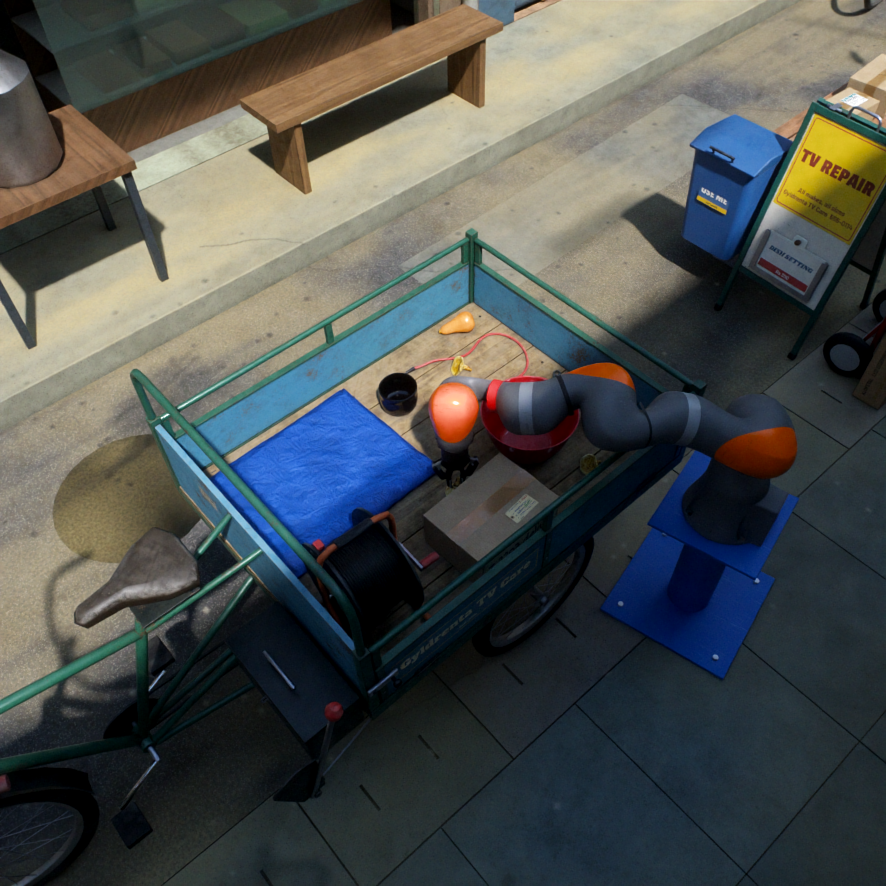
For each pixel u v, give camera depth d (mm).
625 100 4869
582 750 2566
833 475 3177
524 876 2354
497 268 3975
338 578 1910
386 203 4126
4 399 3358
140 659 2074
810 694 2654
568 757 2554
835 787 2478
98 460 3323
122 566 1901
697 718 2617
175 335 3738
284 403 2598
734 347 3609
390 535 1972
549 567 2305
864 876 2329
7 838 2456
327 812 2475
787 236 3396
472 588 2042
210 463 2535
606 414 2040
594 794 2485
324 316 3804
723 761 2533
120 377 3603
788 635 2780
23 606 2929
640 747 2566
